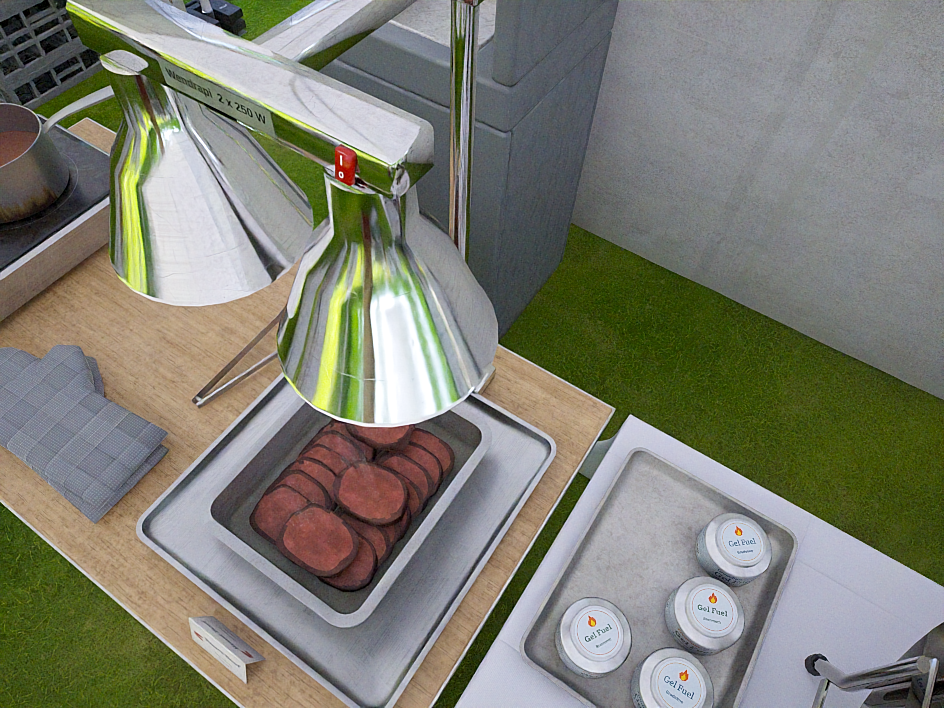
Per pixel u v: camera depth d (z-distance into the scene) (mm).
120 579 838
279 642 784
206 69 371
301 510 852
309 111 350
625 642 770
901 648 820
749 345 2021
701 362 1980
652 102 1766
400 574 850
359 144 339
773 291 1979
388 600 831
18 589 1549
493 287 1691
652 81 1723
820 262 1820
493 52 1178
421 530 817
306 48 402
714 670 798
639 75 1733
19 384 927
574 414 996
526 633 792
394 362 434
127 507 891
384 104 356
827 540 896
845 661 810
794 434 1847
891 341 1866
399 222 387
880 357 1924
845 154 1577
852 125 1522
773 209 1790
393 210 377
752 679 795
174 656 1480
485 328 487
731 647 813
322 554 821
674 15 1574
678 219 1989
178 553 855
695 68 1634
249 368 1000
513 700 774
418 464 912
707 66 1613
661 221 2033
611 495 907
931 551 1674
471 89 614
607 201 2096
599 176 2046
